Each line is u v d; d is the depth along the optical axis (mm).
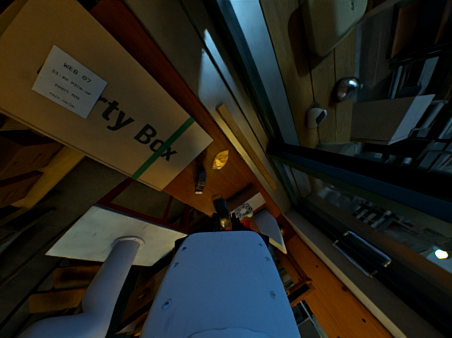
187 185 369
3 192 544
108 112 169
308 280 664
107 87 156
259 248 103
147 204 1309
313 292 796
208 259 87
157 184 251
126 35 186
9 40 110
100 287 305
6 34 107
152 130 201
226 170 396
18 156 483
